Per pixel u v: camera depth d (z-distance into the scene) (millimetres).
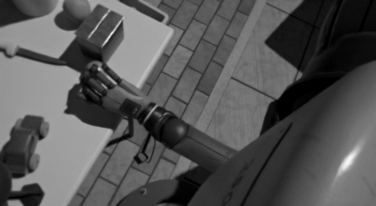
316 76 209
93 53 740
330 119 136
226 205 176
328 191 117
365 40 217
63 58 762
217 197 216
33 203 422
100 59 751
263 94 1669
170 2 1811
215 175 314
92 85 652
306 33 1884
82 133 697
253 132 1570
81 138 693
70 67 755
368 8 237
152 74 1607
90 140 694
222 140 1526
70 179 656
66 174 658
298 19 1919
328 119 137
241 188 168
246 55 1751
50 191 641
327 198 116
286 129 170
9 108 694
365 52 210
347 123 132
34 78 730
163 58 1656
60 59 760
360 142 128
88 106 724
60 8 817
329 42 245
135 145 1448
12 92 709
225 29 1798
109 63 776
